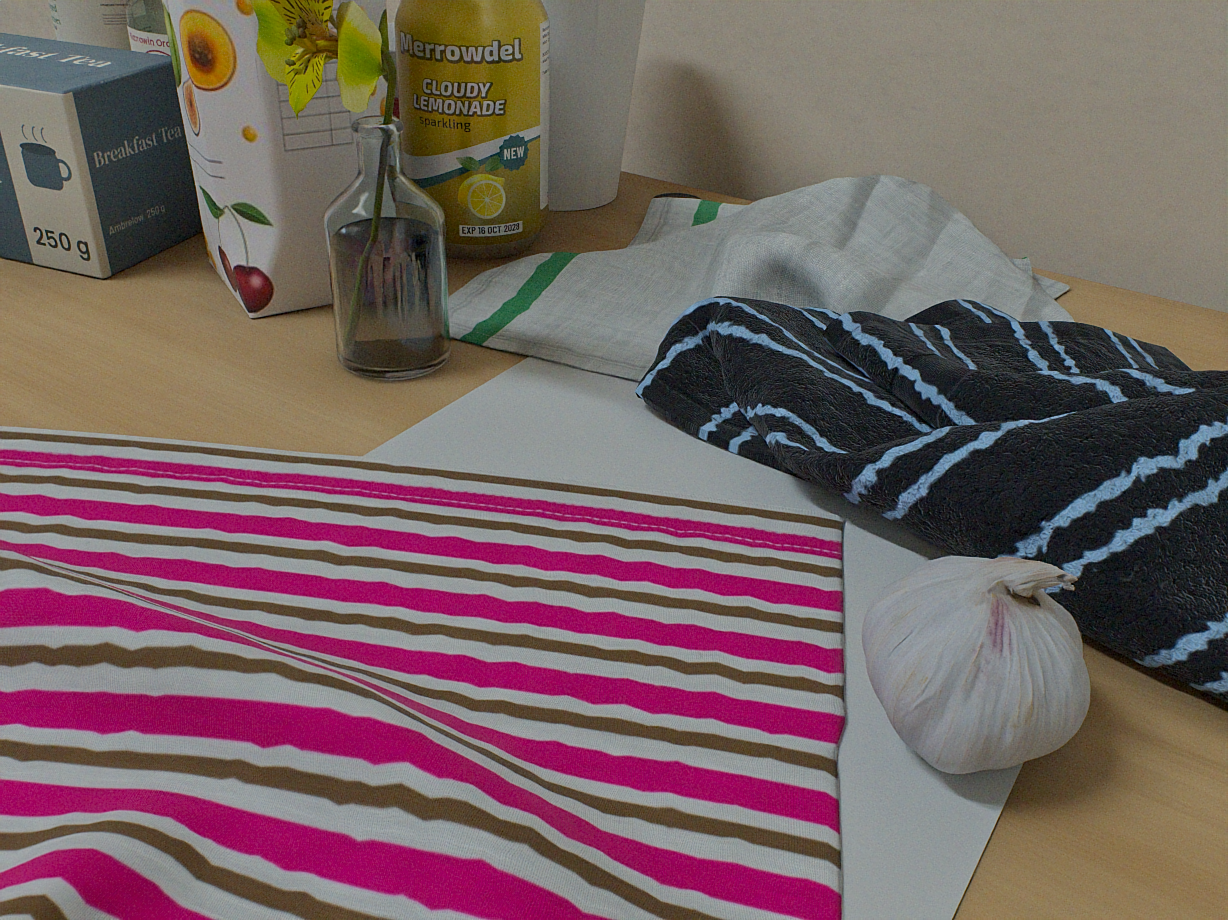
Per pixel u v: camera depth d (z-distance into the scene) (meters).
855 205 0.478
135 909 0.210
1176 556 0.279
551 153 0.545
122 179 0.467
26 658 0.259
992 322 0.413
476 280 0.478
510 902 0.206
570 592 0.300
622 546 0.318
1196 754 0.261
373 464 0.351
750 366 0.373
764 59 0.579
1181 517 0.282
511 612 0.292
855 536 0.330
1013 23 0.507
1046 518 0.286
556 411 0.388
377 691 0.247
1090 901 0.226
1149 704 0.275
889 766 0.254
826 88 0.568
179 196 0.501
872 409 0.358
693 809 0.239
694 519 0.331
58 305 0.449
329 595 0.295
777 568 0.312
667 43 0.606
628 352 0.425
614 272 0.476
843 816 0.241
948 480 0.299
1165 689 0.280
